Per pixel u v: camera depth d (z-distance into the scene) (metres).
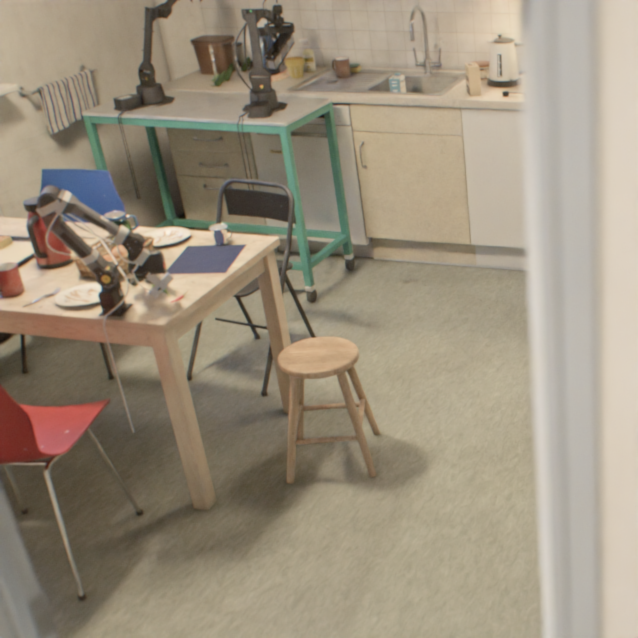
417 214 5.487
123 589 3.365
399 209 5.498
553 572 1.242
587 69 0.924
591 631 1.277
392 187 5.441
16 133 4.960
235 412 4.336
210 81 5.567
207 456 4.046
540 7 0.906
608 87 0.936
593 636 1.281
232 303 5.297
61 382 4.606
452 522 3.633
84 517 3.716
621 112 0.945
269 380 4.572
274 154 5.509
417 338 4.894
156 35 5.896
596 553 1.211
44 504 3.792
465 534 3.571
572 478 1.163
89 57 5.387
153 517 3.705
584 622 1.272
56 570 3.459
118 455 4.069
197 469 3.640
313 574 3.406
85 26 5.334
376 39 5.636
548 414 1.126
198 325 4.574
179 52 5.970
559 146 0.967
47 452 3.220
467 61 5.576
